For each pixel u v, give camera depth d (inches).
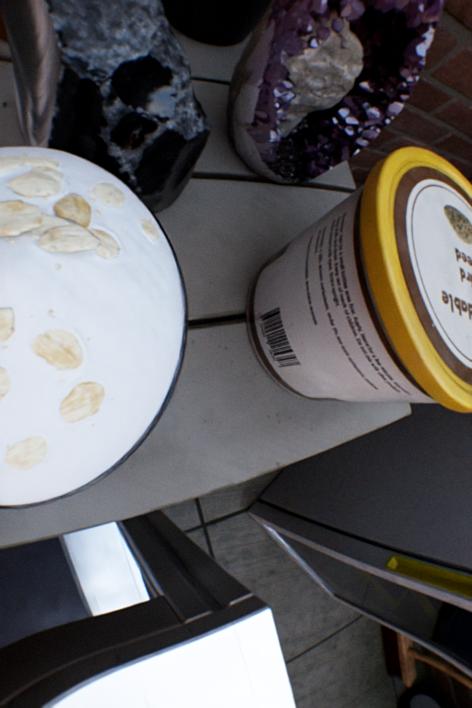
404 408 10.30
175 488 6.96
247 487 39.55
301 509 32.89
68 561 22.23
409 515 23.95
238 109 7.13
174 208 7.78
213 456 7.42
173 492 6.93
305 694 38.47
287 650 38.48
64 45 3.22
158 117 4.49
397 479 28.10
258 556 38.87
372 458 32.71
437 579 18.29
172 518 35.20
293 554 38.54
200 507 36.80
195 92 8.51
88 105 3.95
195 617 5.94
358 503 28.73
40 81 4.12
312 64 6.16
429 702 44.36
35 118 4.80
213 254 8.07
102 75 3.55
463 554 18.10
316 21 4.96
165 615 6.18
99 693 4.34
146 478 6.72
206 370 7.62
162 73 4.15
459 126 24.22
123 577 26.64
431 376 4.43
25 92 4.97
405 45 6.04
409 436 31.75
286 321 6.68
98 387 2.12
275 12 5.23
